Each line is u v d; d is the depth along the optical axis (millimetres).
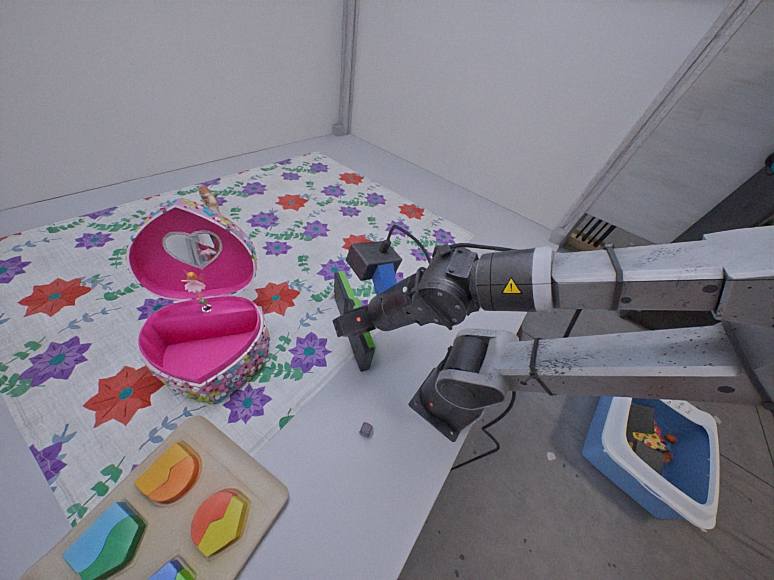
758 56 1300
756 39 1280
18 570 266
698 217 1706
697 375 195
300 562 302
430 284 256
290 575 294
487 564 886
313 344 481
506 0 691
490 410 1237
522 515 991
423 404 433
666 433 1305
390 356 492
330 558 307
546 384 275
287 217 716
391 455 387
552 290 219
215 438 350
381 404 432
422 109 958
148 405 377
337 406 419
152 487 299
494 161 907
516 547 927
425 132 995
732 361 186
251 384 418
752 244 161
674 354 211
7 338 404
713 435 1113
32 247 519
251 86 815
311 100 998
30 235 537
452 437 413
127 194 672
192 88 707
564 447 1181
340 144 1101
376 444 393
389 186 930
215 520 289
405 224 787
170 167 766
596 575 913
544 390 282
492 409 1242
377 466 375
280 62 842
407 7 825
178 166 780
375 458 381
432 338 535
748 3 485
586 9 621
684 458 1167
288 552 305
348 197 834
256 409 396
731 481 1204
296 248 641
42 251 517
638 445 1149
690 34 558
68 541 277
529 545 936
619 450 1023
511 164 882
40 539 281
